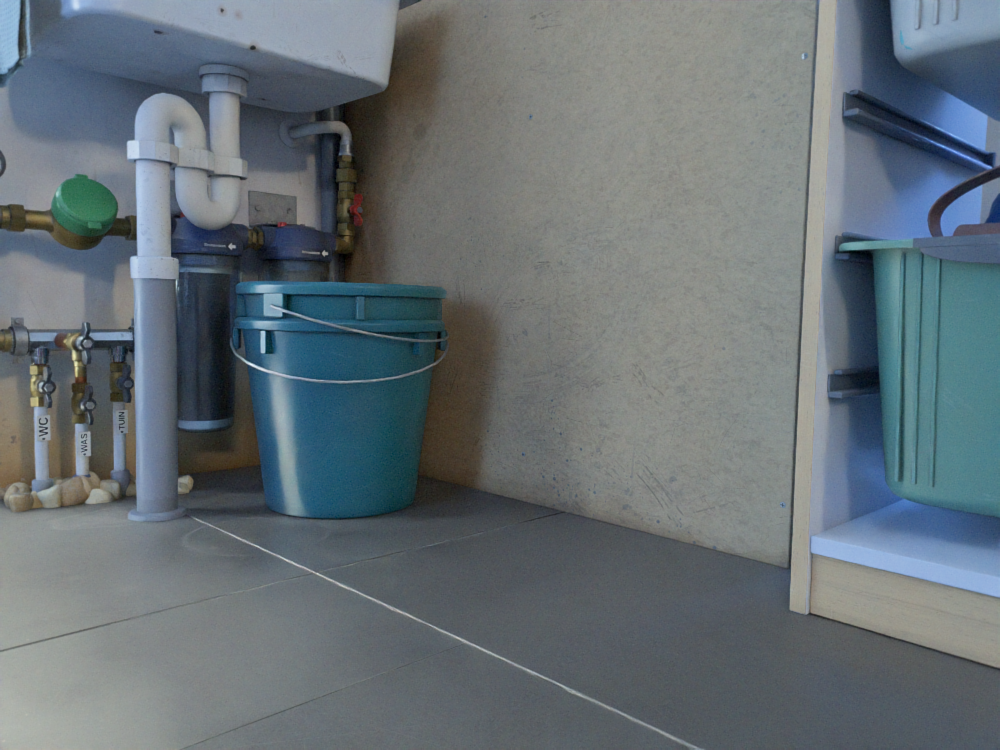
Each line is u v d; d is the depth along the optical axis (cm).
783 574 87.3
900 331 70.5
